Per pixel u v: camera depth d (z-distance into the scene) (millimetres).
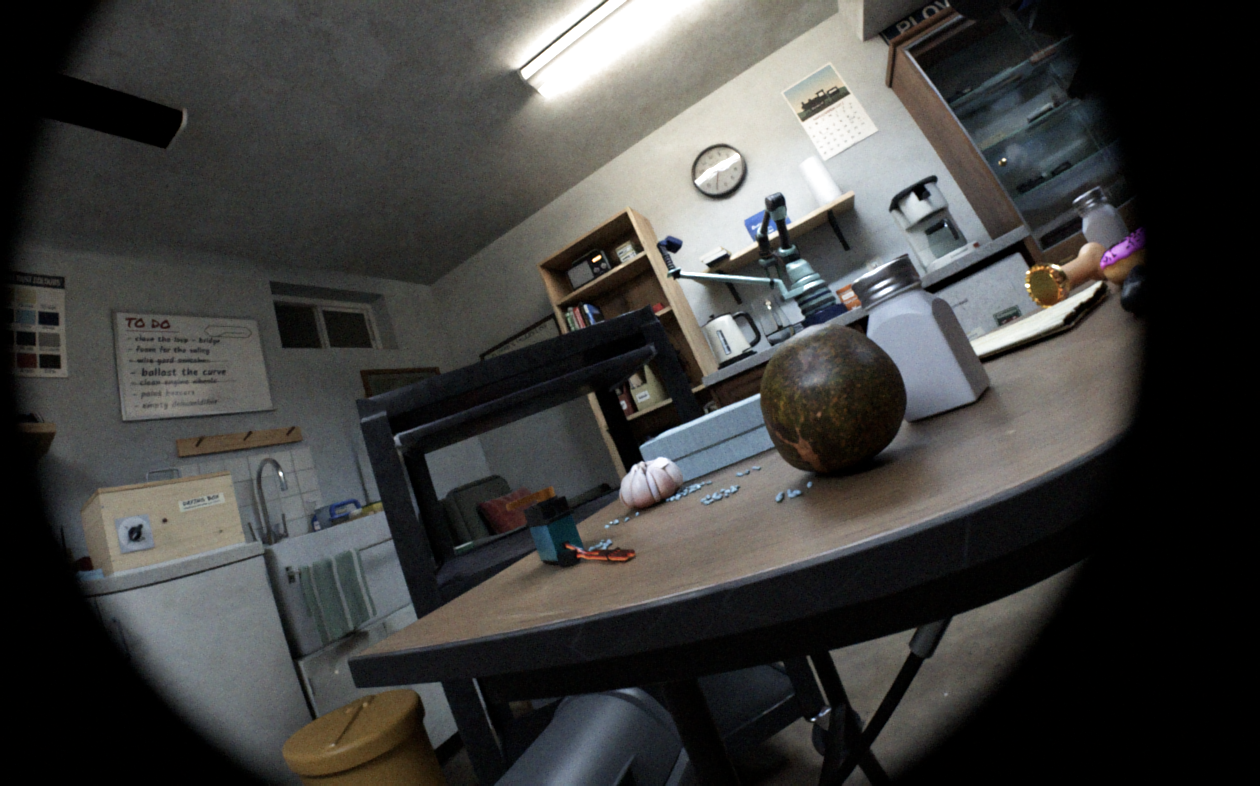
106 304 1755
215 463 1860
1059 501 124
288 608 1347
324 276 2798
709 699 1018
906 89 2046
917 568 142
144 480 1615
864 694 1056
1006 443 174
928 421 279
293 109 1733
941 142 1989
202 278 2168
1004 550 130
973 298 1549
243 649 1158
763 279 1926
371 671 254
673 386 1079
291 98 1686
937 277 1600
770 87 2504
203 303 2122
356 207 2416
